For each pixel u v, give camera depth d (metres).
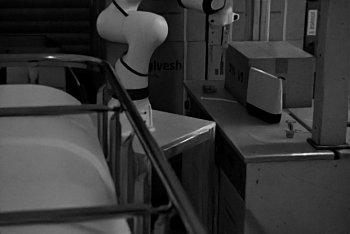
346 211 2.512
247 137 2.584
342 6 2.363
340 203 2.500
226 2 2.855
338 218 2.514
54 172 1.124
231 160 2.599
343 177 2.477
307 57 2.922
